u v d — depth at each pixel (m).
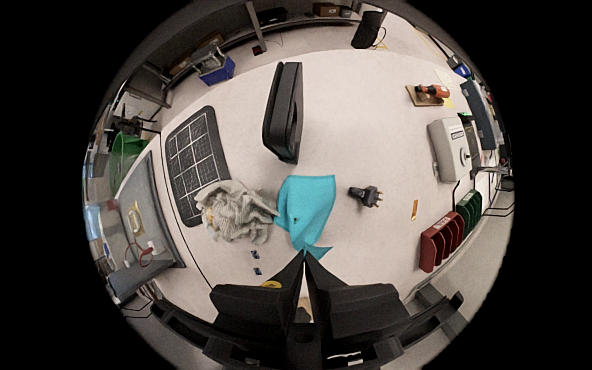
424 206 0.226
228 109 0.223
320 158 0.226
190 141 0.227
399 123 0.213
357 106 0.214
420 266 0.231
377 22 0.494
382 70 0.201
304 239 0.121
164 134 0.232
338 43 0.966
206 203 0.216
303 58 0.207
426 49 0.811
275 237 0.242
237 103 0.221
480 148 0.191
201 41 0.662
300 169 0.229
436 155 0.209
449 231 0.183
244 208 0.180
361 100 0.213
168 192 0.247
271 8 0.640
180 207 0.242
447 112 0.197
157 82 0.828
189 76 1.052
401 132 0.214
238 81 0.216
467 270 0.167
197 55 0.617
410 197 0.225
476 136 0.188
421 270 0.240
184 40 0.575
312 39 0.973
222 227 0.190
